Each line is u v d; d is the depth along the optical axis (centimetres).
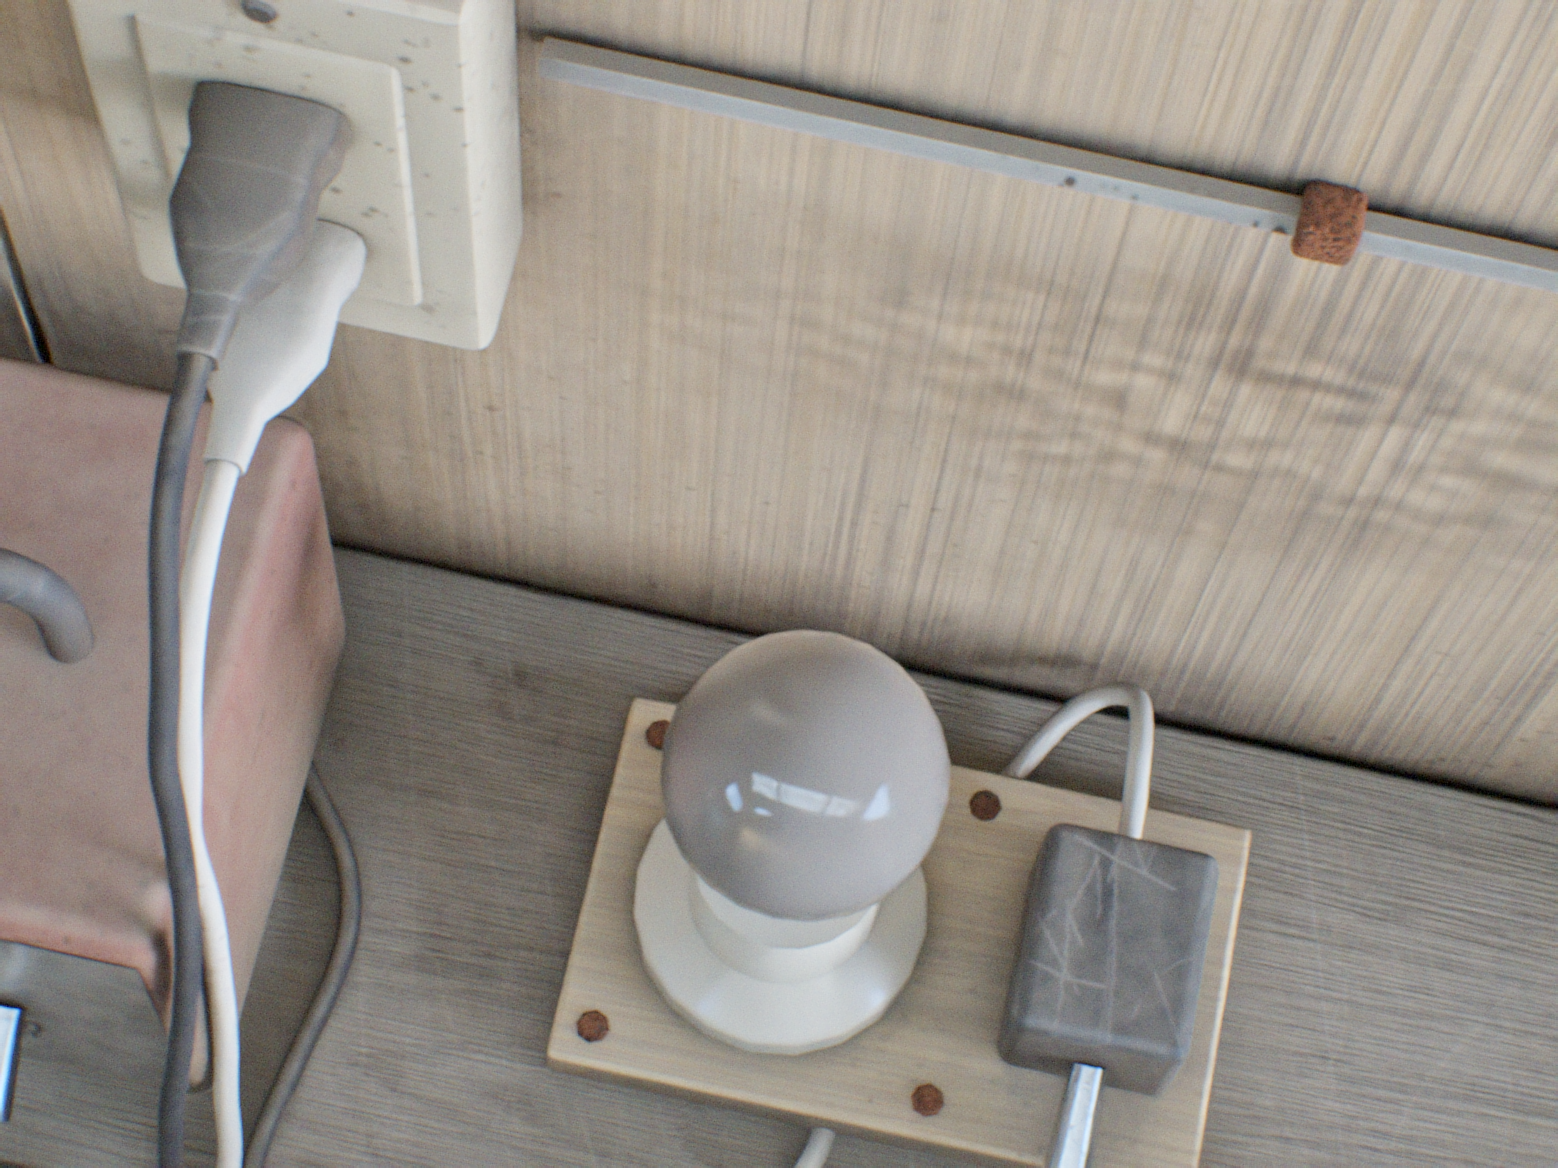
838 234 63.1
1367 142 56.3
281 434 69.1
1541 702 76.3
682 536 77.8
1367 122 55.8
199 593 58.2
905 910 76.1
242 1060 76.8
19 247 71.0
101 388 69.3
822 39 56.9
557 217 64.7
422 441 75.9
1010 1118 75.7
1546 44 52.7
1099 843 74.6
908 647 81.2
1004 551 74.8
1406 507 68.6
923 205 61.4
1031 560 75.0
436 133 56.2
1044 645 79.3
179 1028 67.7
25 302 73.9
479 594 81.4
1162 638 77.5
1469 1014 78.8
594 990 76.3
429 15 53.0
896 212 61.8
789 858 65.9
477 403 73.4
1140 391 66.4
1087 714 79.8
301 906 78.2
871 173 60.7
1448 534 69.4
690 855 67.4
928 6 55.3
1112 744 80.9
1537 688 75.7
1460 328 61.4
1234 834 78.6
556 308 68.4
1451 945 79.4
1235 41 54.4
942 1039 76.3
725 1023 75.2
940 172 60.2
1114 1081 75.2
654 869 76.3
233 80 55.7
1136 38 54.9
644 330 68.4
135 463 68.7
